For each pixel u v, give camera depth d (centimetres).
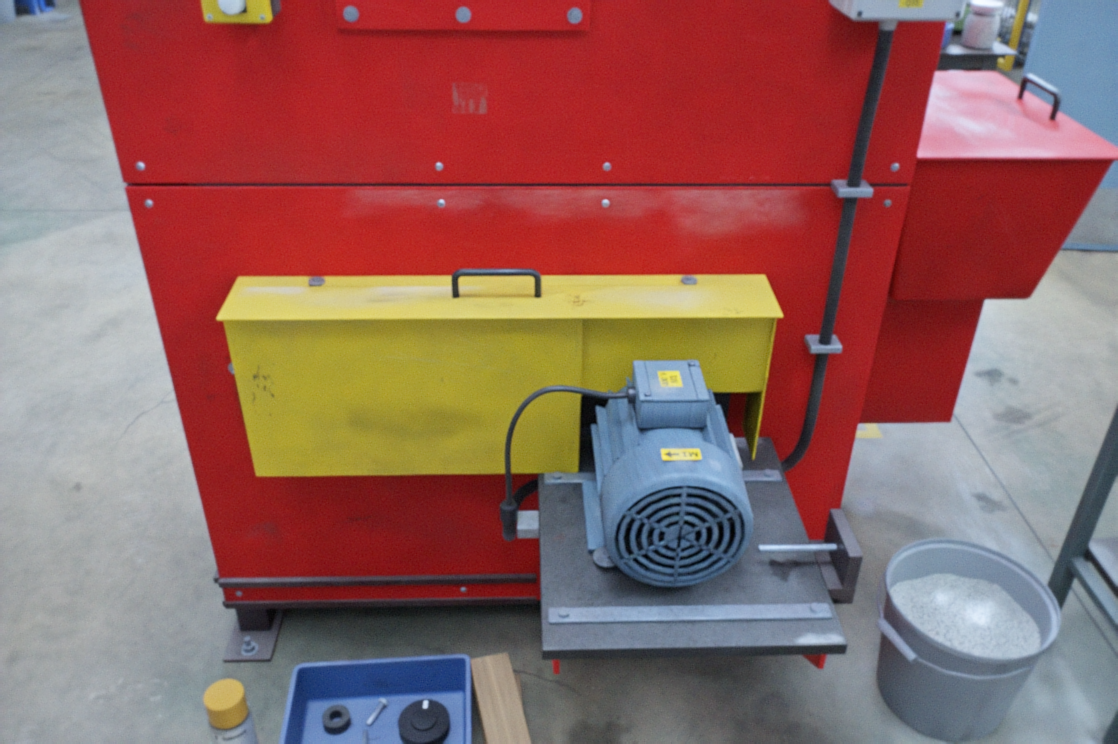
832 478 168.0
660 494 120.3
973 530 213.4
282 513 167.6
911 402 177.6
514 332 138.3
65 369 265.3
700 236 142.3
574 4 123.2
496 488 166.4
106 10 122.3
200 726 166.6
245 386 141.8
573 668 178.7
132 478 224.8
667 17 125.3
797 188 138.8
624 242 142.3
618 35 126.3
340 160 134.0
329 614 189.3
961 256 152.5
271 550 172.1
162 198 136.0
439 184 136.8
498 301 137.7
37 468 227.5
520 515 145.1
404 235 140.4
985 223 148.5
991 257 152.8
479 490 166.5
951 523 215.3
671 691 174.5
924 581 174.8
